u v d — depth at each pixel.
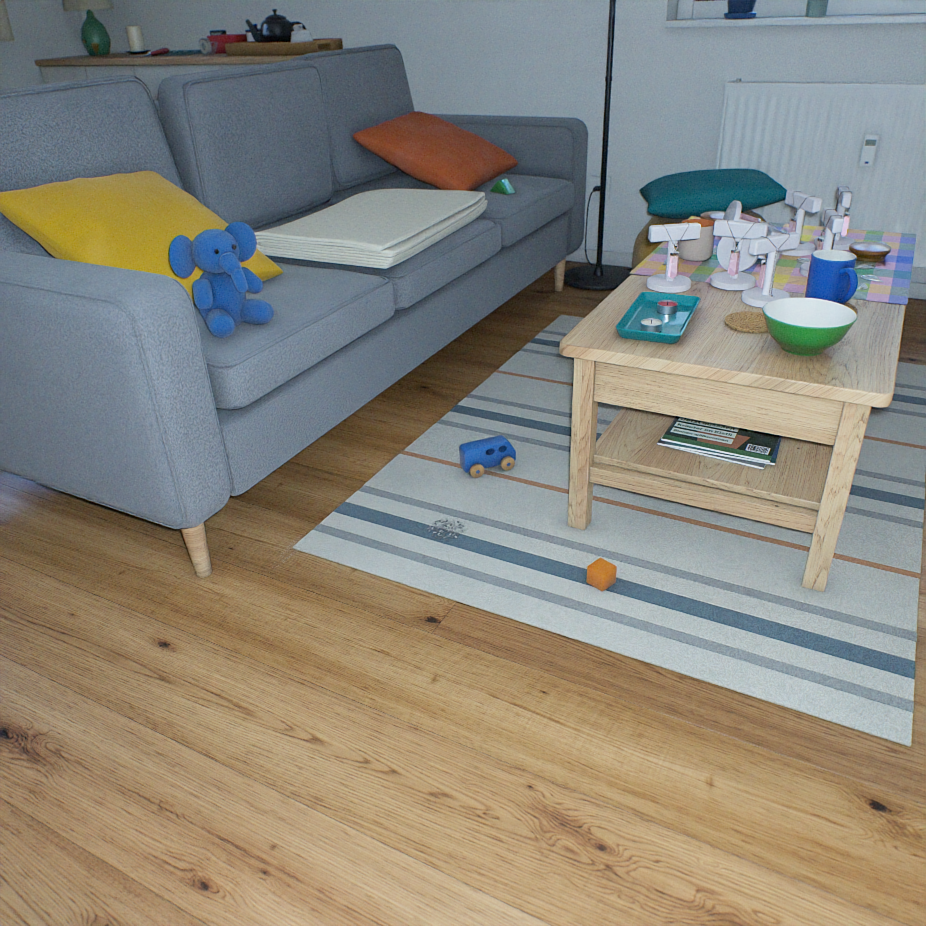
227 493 1.470
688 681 1.277
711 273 1.741
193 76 1.902
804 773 1.120
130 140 1.818
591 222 3.196
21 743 1.219
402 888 0.997
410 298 1.876
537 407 2.131
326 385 1.701
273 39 3.152
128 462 1.374
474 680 1.297
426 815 1.086
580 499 1.602
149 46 3.823
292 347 1.525
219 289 1.463
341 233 1.914
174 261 1.402
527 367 2.363
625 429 1.659
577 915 0.960
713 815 1.069
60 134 1.670
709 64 2.734
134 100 1.825
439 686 1.289
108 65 3.477
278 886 1.006
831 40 2.538
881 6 2.544
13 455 1.557
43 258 1.388
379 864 1.026
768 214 2.759
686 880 0.992
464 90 3.188
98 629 1.439
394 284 1.839
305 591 1.510
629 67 2.859
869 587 1.448
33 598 1.523
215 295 1.465
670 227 1.608
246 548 1.638
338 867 1.025
